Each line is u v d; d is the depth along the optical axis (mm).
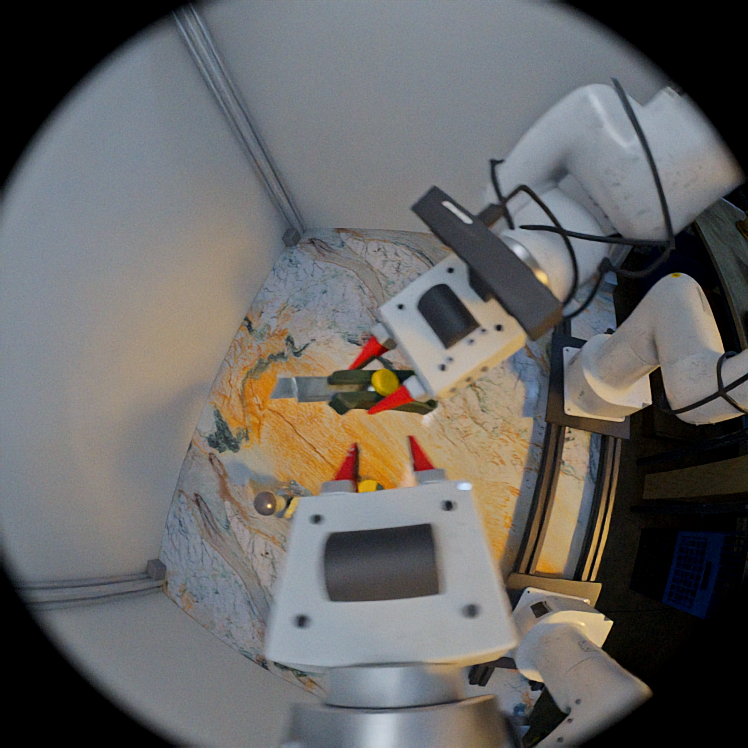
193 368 561
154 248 393
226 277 590
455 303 204
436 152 451
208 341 588
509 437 461
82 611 228
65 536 265
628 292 1398
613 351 308
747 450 684
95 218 264
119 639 234
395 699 51
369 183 572
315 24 230
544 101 275
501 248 144
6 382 180
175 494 540
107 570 342
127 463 417
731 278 508
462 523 114
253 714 227
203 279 528
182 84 273
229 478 531
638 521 947
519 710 247
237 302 647
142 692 160
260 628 399
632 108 73
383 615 83
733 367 107
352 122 427
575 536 369
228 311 626
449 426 490
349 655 70
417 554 92
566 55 183
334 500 139
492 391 497
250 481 520
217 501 516
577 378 388
